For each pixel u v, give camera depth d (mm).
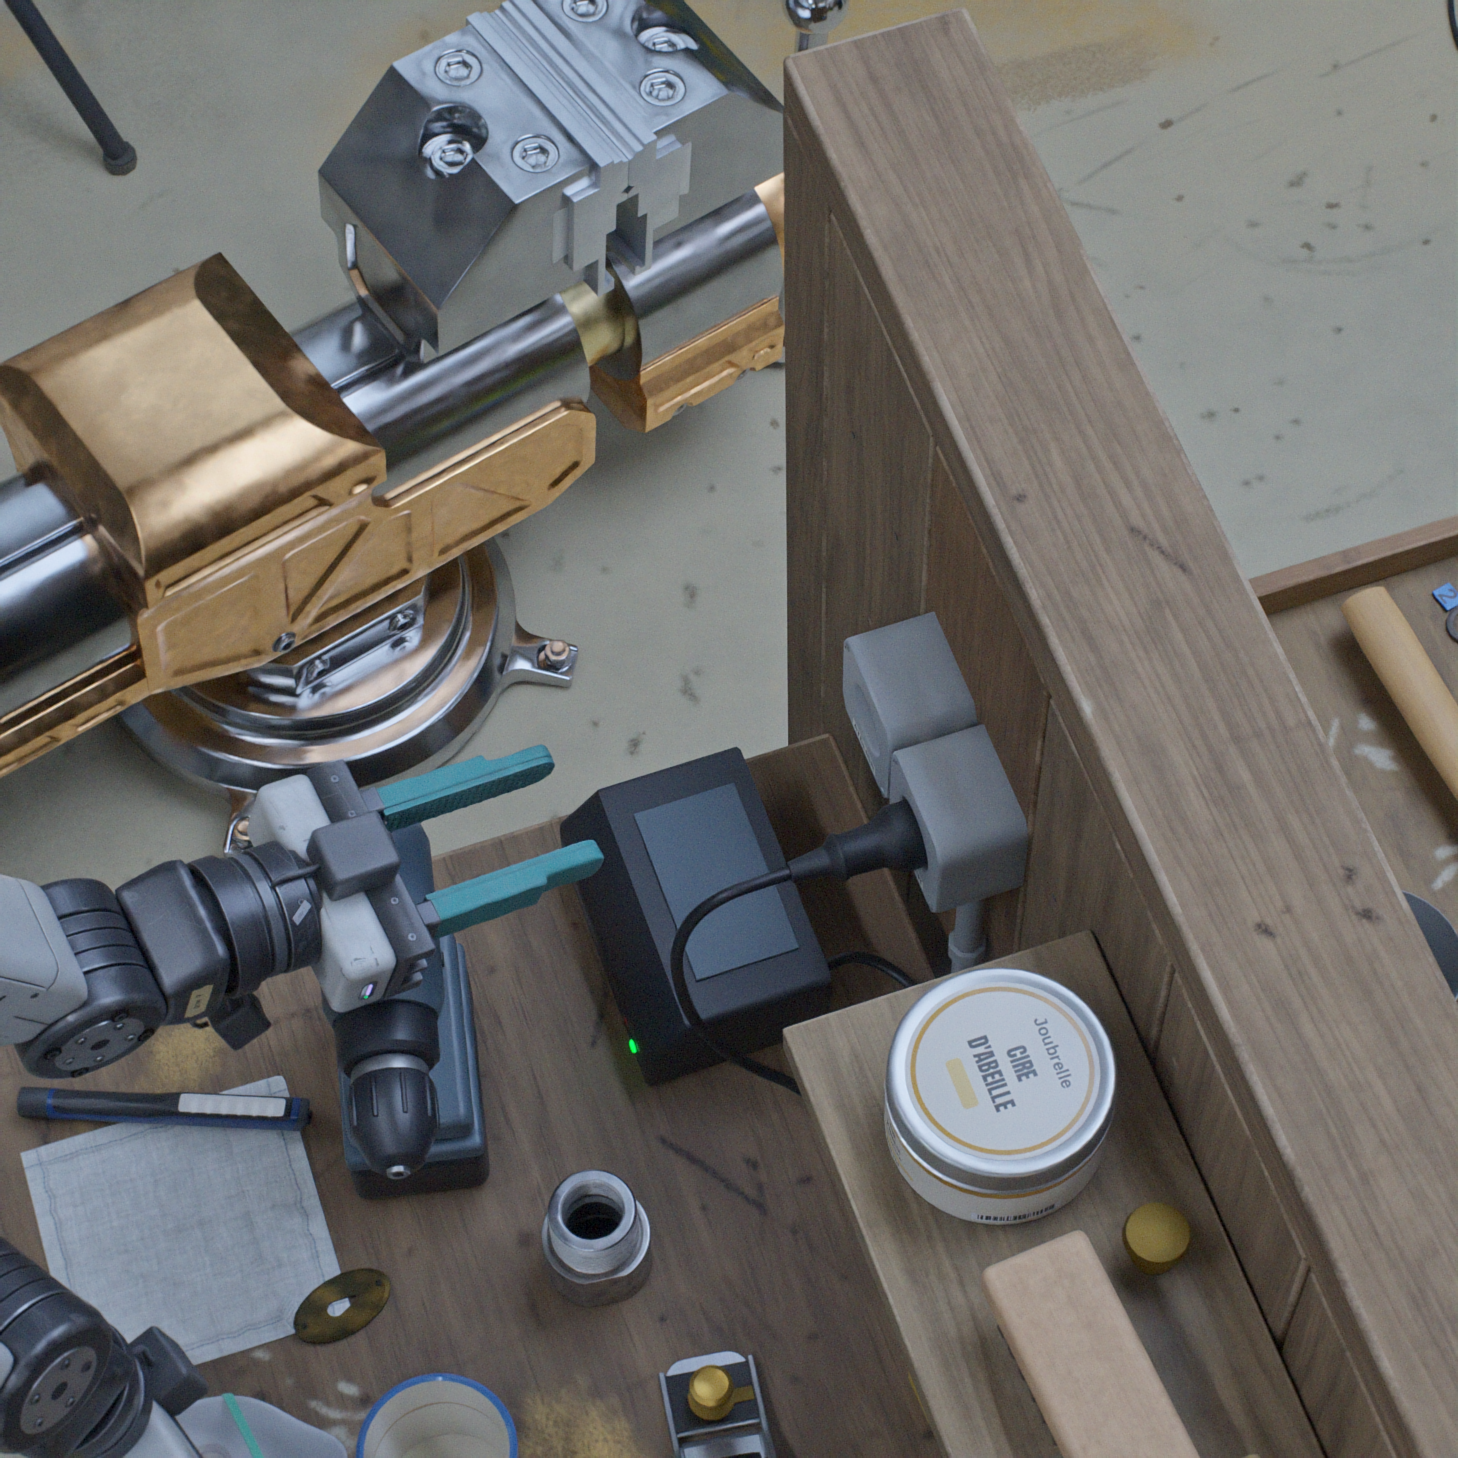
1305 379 3292
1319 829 1606
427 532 2969
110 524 2726
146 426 2741
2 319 3342
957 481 1735
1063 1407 1575
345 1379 1944
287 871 1735
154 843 3073
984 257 1762
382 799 1789
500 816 3081
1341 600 2246
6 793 3098
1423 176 3404
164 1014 1711
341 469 2769
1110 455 1705
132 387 2760
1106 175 3409
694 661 3154
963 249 1765
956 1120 1624
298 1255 1977
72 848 3071
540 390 2940
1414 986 1568
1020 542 1682
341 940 1734
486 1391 1844
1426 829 2167
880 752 1875
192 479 2723
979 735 1839
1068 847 1743
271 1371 1947
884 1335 1953
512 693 3141
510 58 2784
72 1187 1999
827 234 1852
